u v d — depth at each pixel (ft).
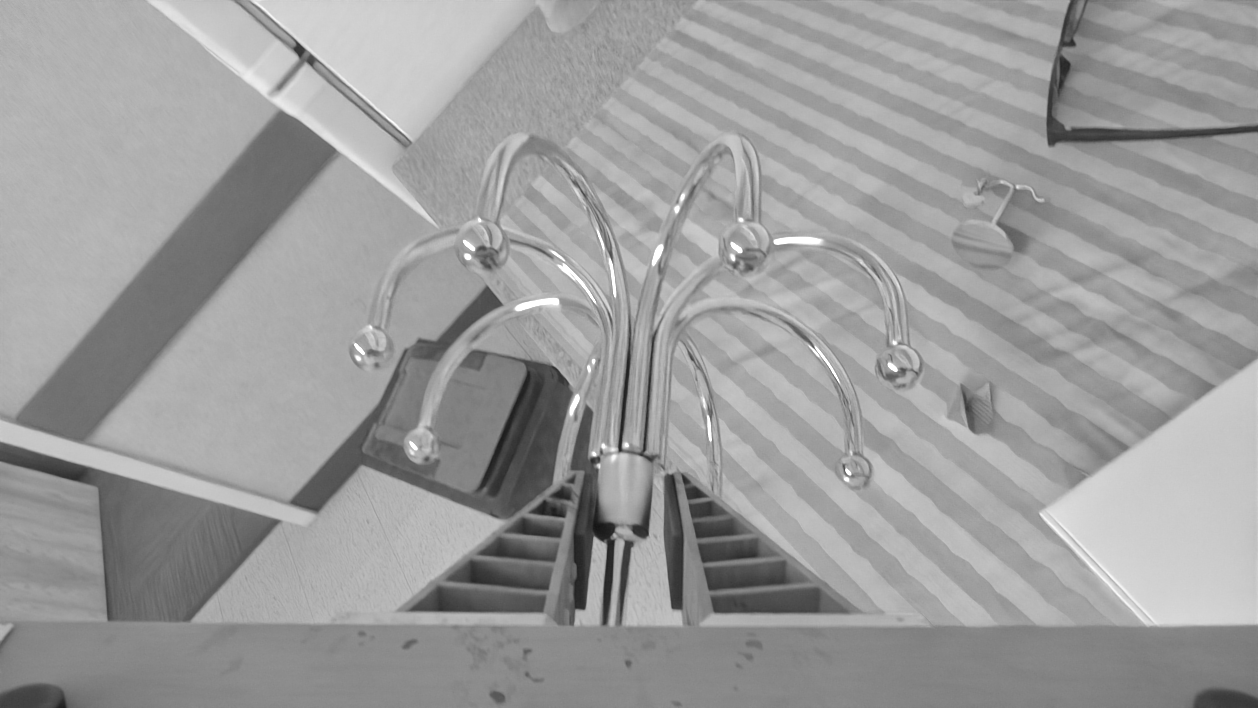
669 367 0.539
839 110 1.796
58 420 5.092
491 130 2.550
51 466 9.468
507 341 6.558
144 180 4.588
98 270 4.736
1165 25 1.459
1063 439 1.252
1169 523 1.100
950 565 1.263
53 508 8.547
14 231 4.361
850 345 1.527
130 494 8.888
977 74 1.637
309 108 2.591
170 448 5.740
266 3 2.340
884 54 1.796
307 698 0.193
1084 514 1.161
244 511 7.542
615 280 0.544
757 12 2.095
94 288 4.784
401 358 4.859
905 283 1.521
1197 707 0.183
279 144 4.858
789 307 1.640
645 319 0.532
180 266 4.956
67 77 4.085
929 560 1.283
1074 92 1.500
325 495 6.872
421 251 0.525
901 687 0.198
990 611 1.205
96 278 4.756
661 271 0.539
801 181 1.767
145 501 8.639
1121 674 0.204
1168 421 1.184
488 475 3.900
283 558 6.919
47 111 4.122
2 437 4.952
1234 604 1.024
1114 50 1.493
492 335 6.693
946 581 1.256
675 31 2.250
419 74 2.733
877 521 1.355
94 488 9.262
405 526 6.266
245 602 6.942
